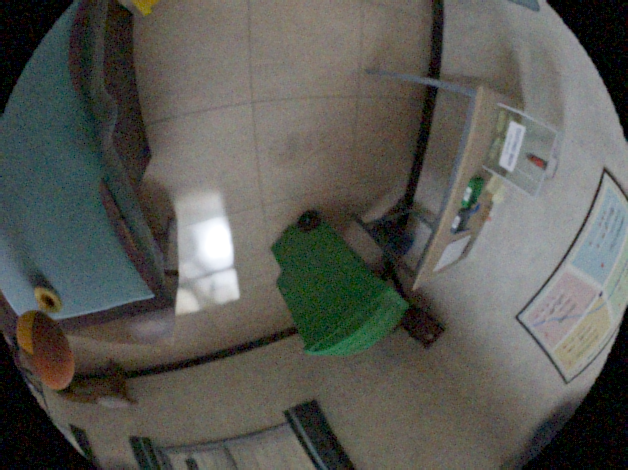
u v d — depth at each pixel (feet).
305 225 4.928
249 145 3.757
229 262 5.018
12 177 0.544
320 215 5.386
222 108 3.202
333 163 4.707
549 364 2.541
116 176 1.131
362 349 4.238
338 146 4.517
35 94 0.439
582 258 2.073
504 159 2.415
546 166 1.827
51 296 1.040
